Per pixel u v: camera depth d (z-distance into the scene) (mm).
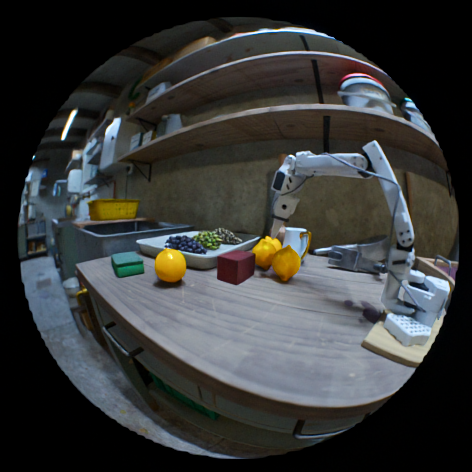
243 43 476
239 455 210
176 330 177
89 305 749
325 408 75
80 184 2045
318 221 653
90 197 1755
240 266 319
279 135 624
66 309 978
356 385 86
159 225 989
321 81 495
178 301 245
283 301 261
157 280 312
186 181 926
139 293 251
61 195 2705
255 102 687
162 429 334
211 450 246
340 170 211
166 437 277
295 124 510
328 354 138
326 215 635
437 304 81
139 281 297
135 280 298
